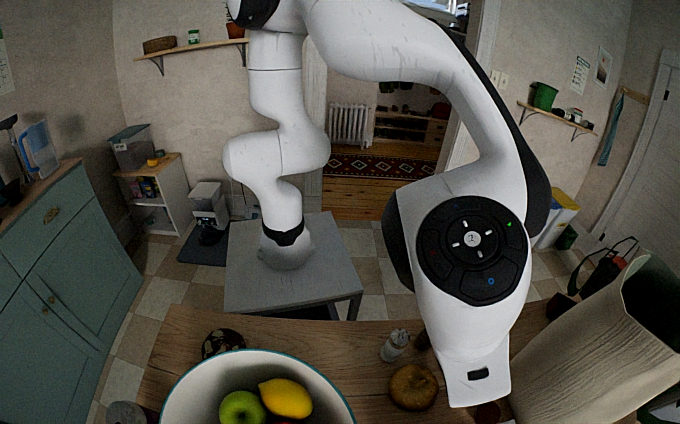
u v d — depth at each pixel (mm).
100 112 1035
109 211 1238
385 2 179
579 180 1718
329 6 186
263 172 493
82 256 705
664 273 185
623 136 1150
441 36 185
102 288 818
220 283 1299
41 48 405
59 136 723
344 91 2837
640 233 996
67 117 756
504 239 116
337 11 185
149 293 1141
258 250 714
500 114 188
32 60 379
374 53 200
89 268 744
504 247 113
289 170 522
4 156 357
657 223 812
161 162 1349
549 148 1533
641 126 917
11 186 359
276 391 254
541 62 1140
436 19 2655
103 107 1052
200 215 1497
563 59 1090
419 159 3028
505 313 110
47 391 282
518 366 279
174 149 1489
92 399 512
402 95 3360
